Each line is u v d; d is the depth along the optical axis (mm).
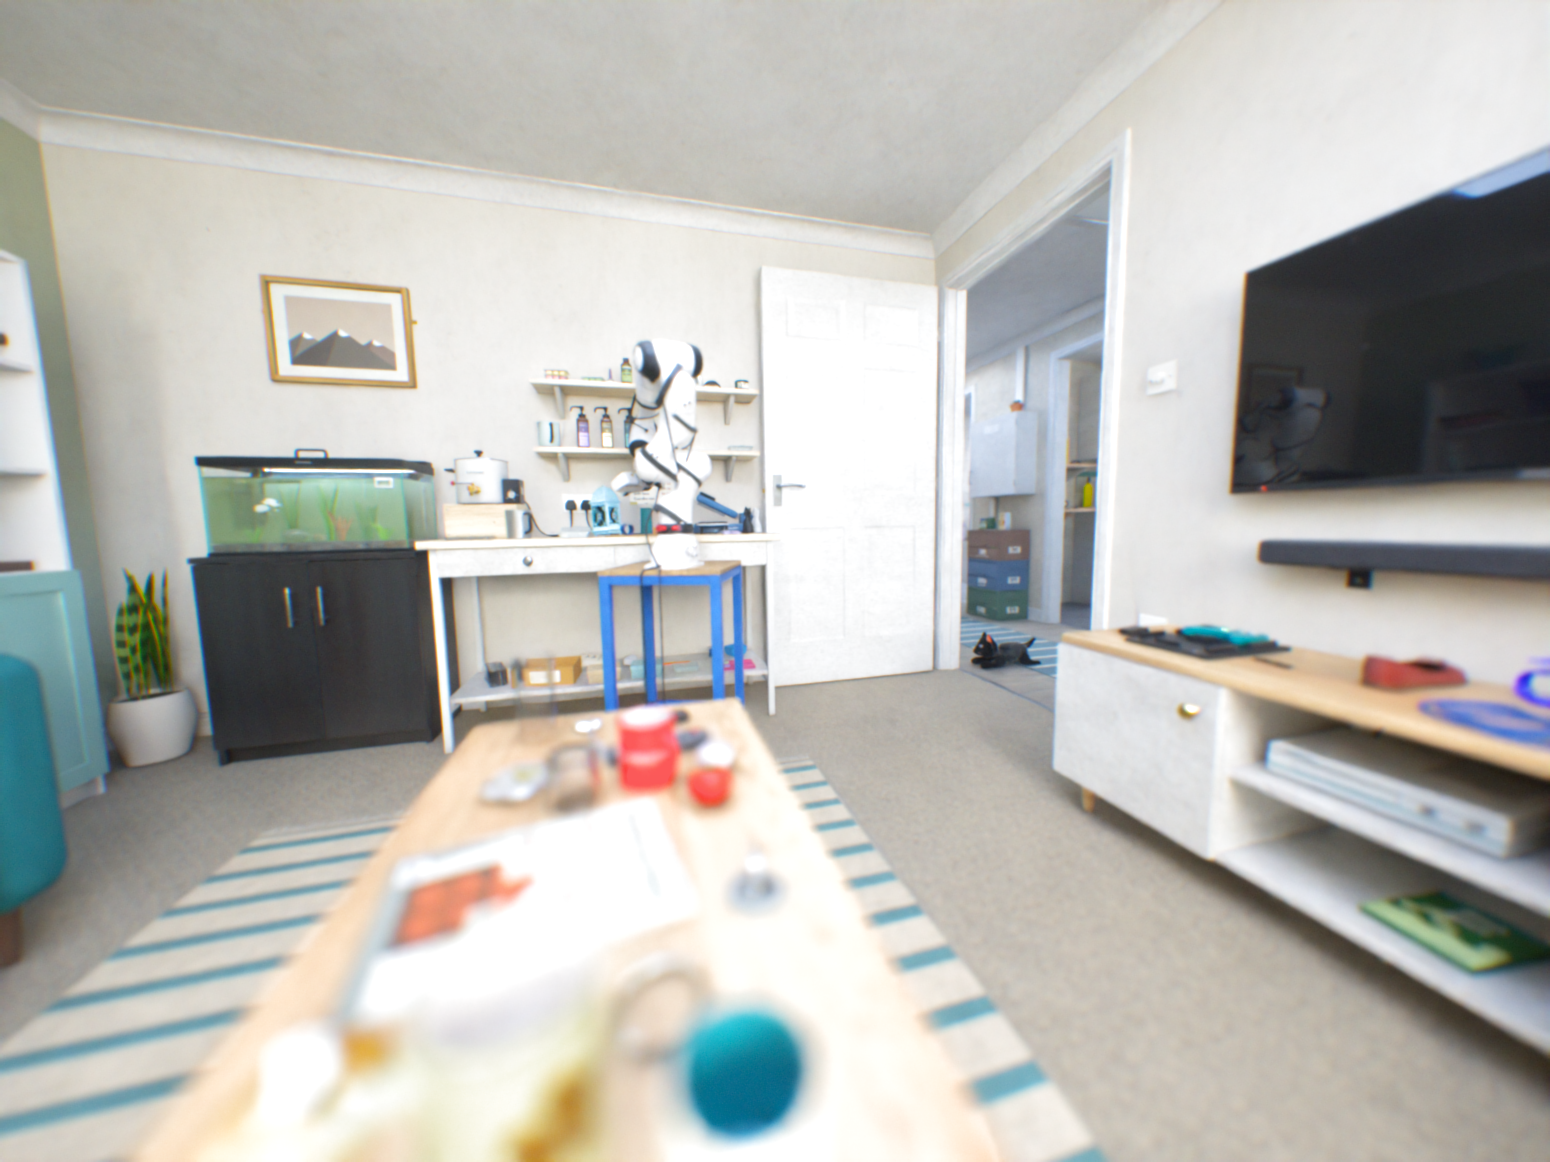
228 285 1963
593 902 493
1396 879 975
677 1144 231
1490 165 962
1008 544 4051
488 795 688
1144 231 1608
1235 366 1382
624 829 612
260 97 1714
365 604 1841
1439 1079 736
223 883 1186
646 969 417
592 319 2304
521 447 2276
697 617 2549
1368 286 1074
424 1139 247
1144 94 1591
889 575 2638
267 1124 291
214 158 1911
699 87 1704
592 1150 281
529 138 1915
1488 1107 700
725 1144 293
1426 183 1040
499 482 2029
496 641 2320
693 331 2422
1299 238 1239
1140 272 1626
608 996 403
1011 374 4251
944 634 2777
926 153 2028
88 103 1726
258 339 2001
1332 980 895
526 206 2197
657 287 2363
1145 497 1641
